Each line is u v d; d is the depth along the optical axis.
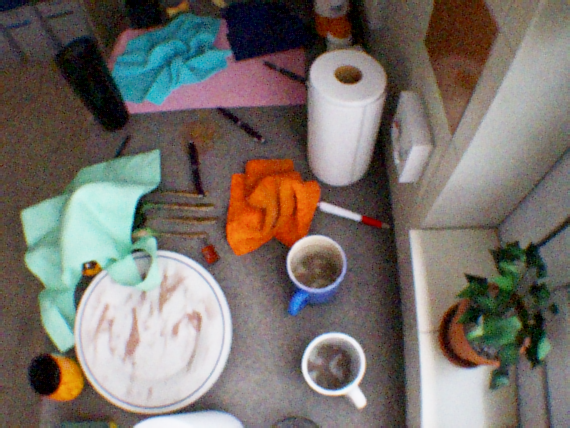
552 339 0.368
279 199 0.660
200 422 0.395
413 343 0.546
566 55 0.234
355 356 0.544
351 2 0.956
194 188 0.738
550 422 0.352
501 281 0.332
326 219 0.698
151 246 0.632
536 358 0.290
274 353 0.606
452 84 0.382
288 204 0.664
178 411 0.571
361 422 0.551
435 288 0.494
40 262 0.660
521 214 0.450
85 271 0.651
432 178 0.471
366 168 0.713
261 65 0.863
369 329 0.613
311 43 0.889
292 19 0.909
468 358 0.408
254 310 0.637
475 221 0.509
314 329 0.619
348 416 0.557
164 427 0.362
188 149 0.777
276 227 0.662
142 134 0.801
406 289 0.599
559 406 0.336
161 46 0.849
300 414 0.563
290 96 0.819
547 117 0.302
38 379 0.545
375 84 0.535
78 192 0.617
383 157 0.746
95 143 0.801
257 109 0.810
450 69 0.382
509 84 0.272
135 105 0.837
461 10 0.329
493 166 0.382
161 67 0.880
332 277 0.646
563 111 0.291
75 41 0.642
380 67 0.549
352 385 0.491
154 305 0.631
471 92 0.336
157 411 0.541
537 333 0.333
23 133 2.024
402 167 0.511
